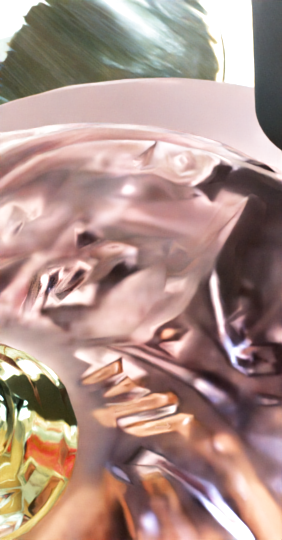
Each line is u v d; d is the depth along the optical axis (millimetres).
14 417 131
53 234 148
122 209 148
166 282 142
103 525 133
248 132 175
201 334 138
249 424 134
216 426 134
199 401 135
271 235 146
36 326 142
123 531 132
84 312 142
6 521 131
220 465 133
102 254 145
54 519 133
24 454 130
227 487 133
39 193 151
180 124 177
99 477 134
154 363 137
